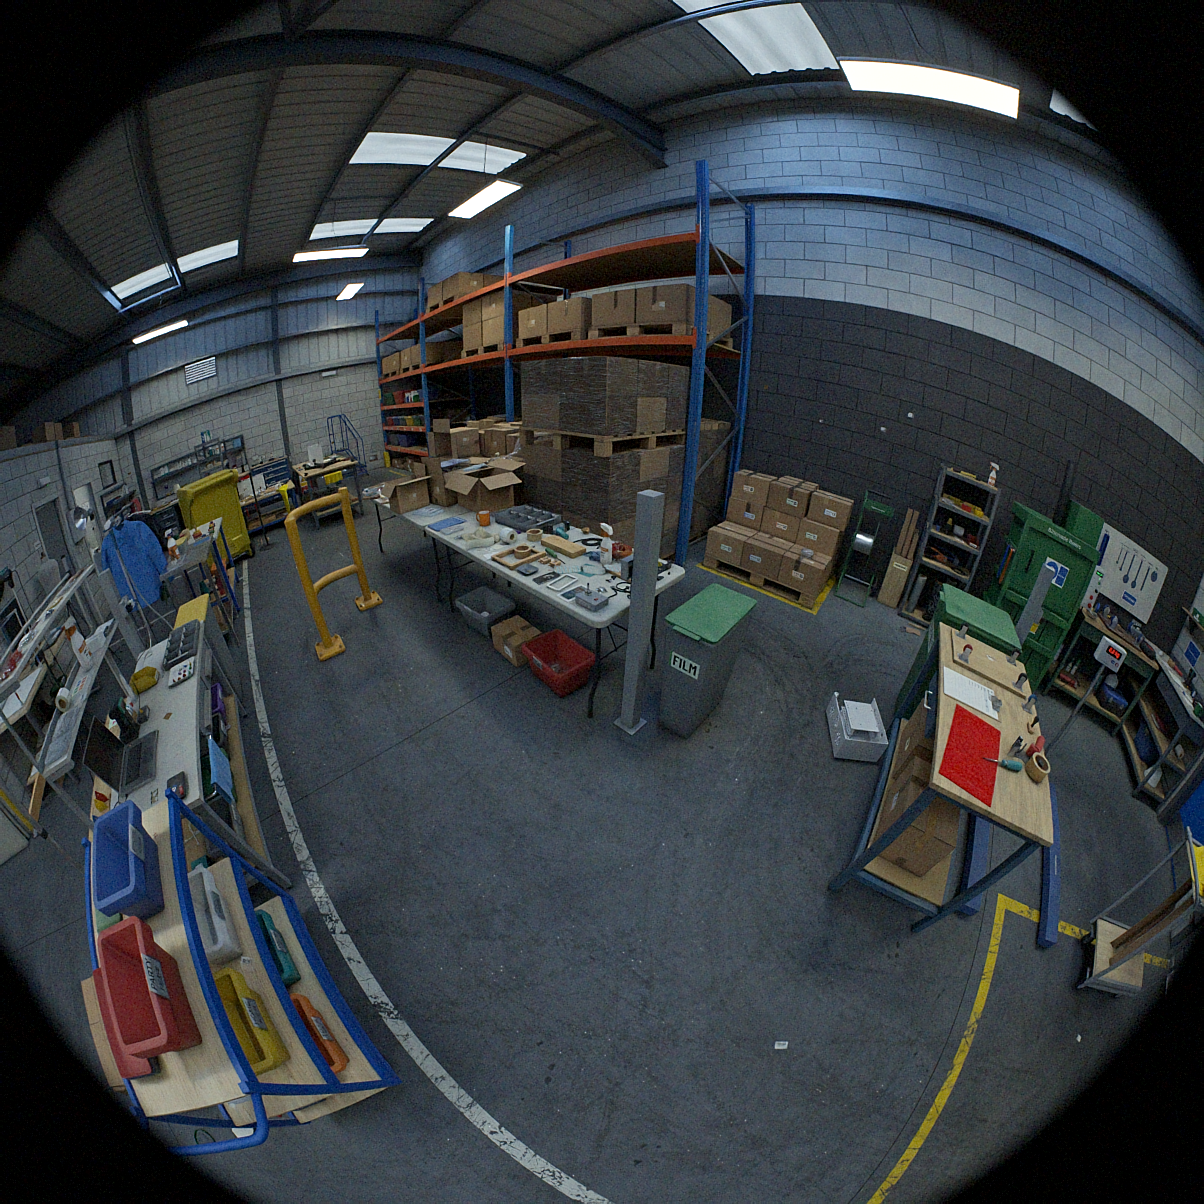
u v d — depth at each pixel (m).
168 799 0.587
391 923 1.144
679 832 1.614
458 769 1.883
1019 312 1.391
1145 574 1.067
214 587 2.274
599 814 1.705
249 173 1.319
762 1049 0.723
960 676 1.211
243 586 3.515
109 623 0.890
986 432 2.206
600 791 1.816
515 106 2.018
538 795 1.785
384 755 1.903
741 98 1.657
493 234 5.122
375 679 2.419
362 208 3.742
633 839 1.591
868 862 1.089
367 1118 0.368
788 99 1.439
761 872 1.403
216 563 2.636
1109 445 1.149
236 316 4.499
